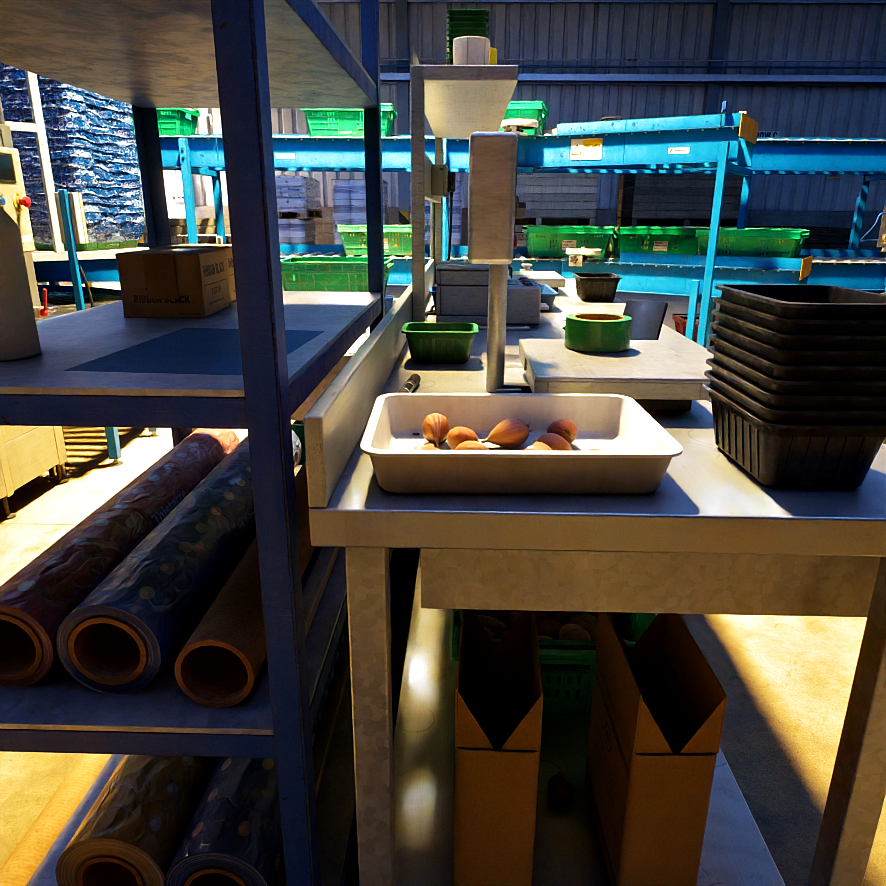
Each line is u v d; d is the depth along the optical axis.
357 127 4.686
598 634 1.101
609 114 12.434
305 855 0.860
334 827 1.188
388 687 0.758
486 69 1.488
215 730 0.811
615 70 12.214
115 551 1.030
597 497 0.692
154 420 0.693
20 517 2.711
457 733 0.902
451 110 1.934
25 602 0.855
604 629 1.061
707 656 1.892
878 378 0.665
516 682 1.148
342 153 4.666
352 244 4.913
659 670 1.133
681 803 0.922
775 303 0.652
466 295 1.676
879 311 0.645
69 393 0.688
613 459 0.673
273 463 0.700
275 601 0.750
